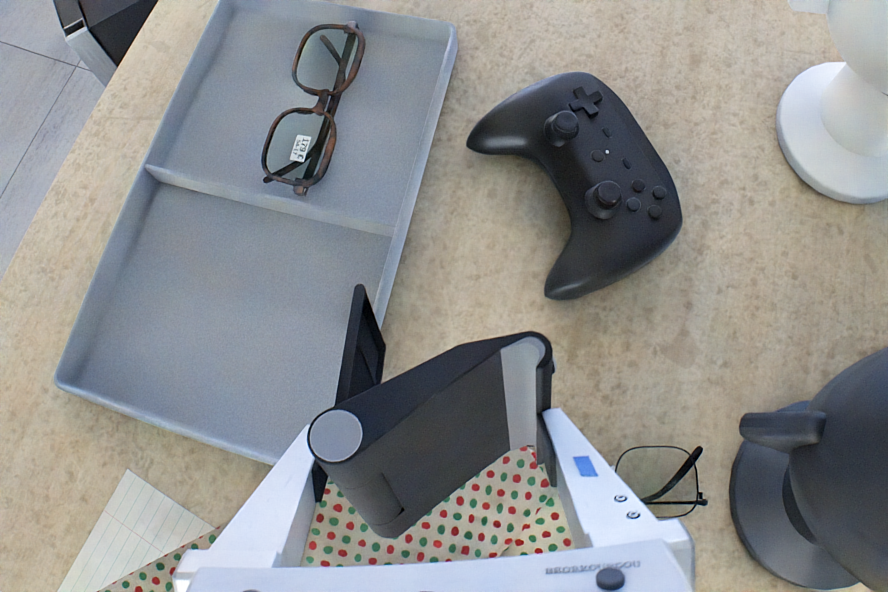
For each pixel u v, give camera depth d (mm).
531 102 509
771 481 384
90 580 370
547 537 384
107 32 951
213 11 576
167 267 485
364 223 485
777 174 521
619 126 499
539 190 519
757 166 525
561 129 484
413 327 466
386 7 612
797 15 600
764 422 274
